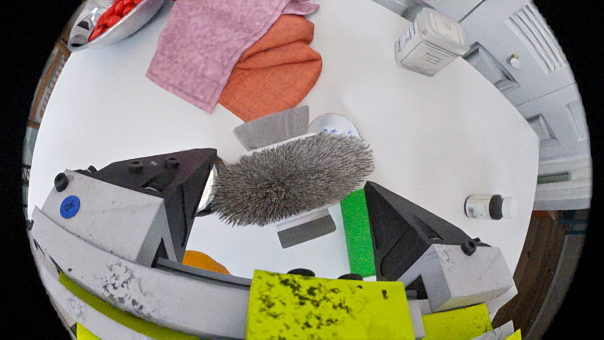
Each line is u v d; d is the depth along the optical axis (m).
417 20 0.293
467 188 0.383
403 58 0.359
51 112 0.284
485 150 0.396
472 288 0.059
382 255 0.100
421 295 0.070
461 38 0.280
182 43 0.324
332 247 0.346
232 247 0.328
